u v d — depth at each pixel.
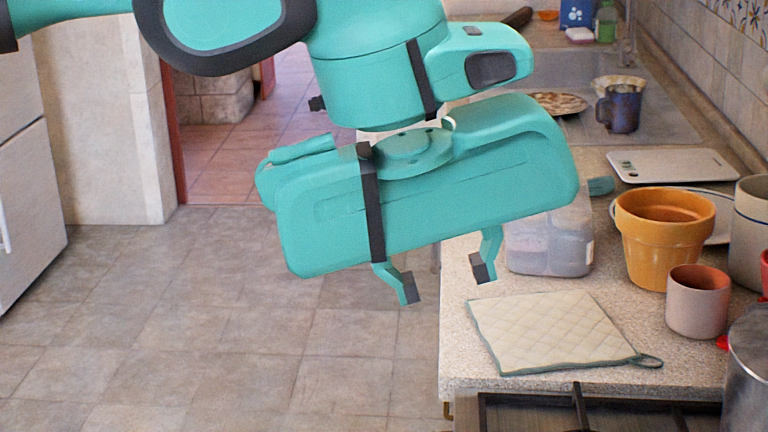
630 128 2.005
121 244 3.786
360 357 2.834
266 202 0.585
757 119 1.737
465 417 1.118
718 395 1.118
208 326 3.089
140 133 3.805
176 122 3.997
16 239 3.294
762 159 1.711
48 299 3.369
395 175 0.553
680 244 1.280
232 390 2.719
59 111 3.841
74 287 3.445
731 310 1.279
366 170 0.555
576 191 0.570
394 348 2.868
